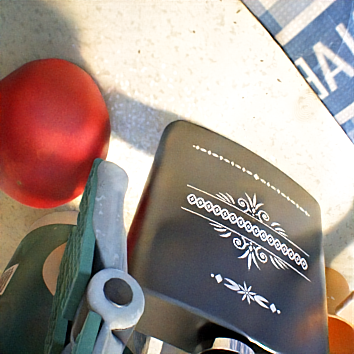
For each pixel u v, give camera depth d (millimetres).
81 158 205
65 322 146
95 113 212
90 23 222
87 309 121
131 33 221
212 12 208
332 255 261
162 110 238
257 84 221
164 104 236
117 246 138
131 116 243
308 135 228
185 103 233
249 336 160
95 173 157
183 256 174
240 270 179
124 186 158
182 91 230
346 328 263
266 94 222
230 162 224
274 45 210
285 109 224
